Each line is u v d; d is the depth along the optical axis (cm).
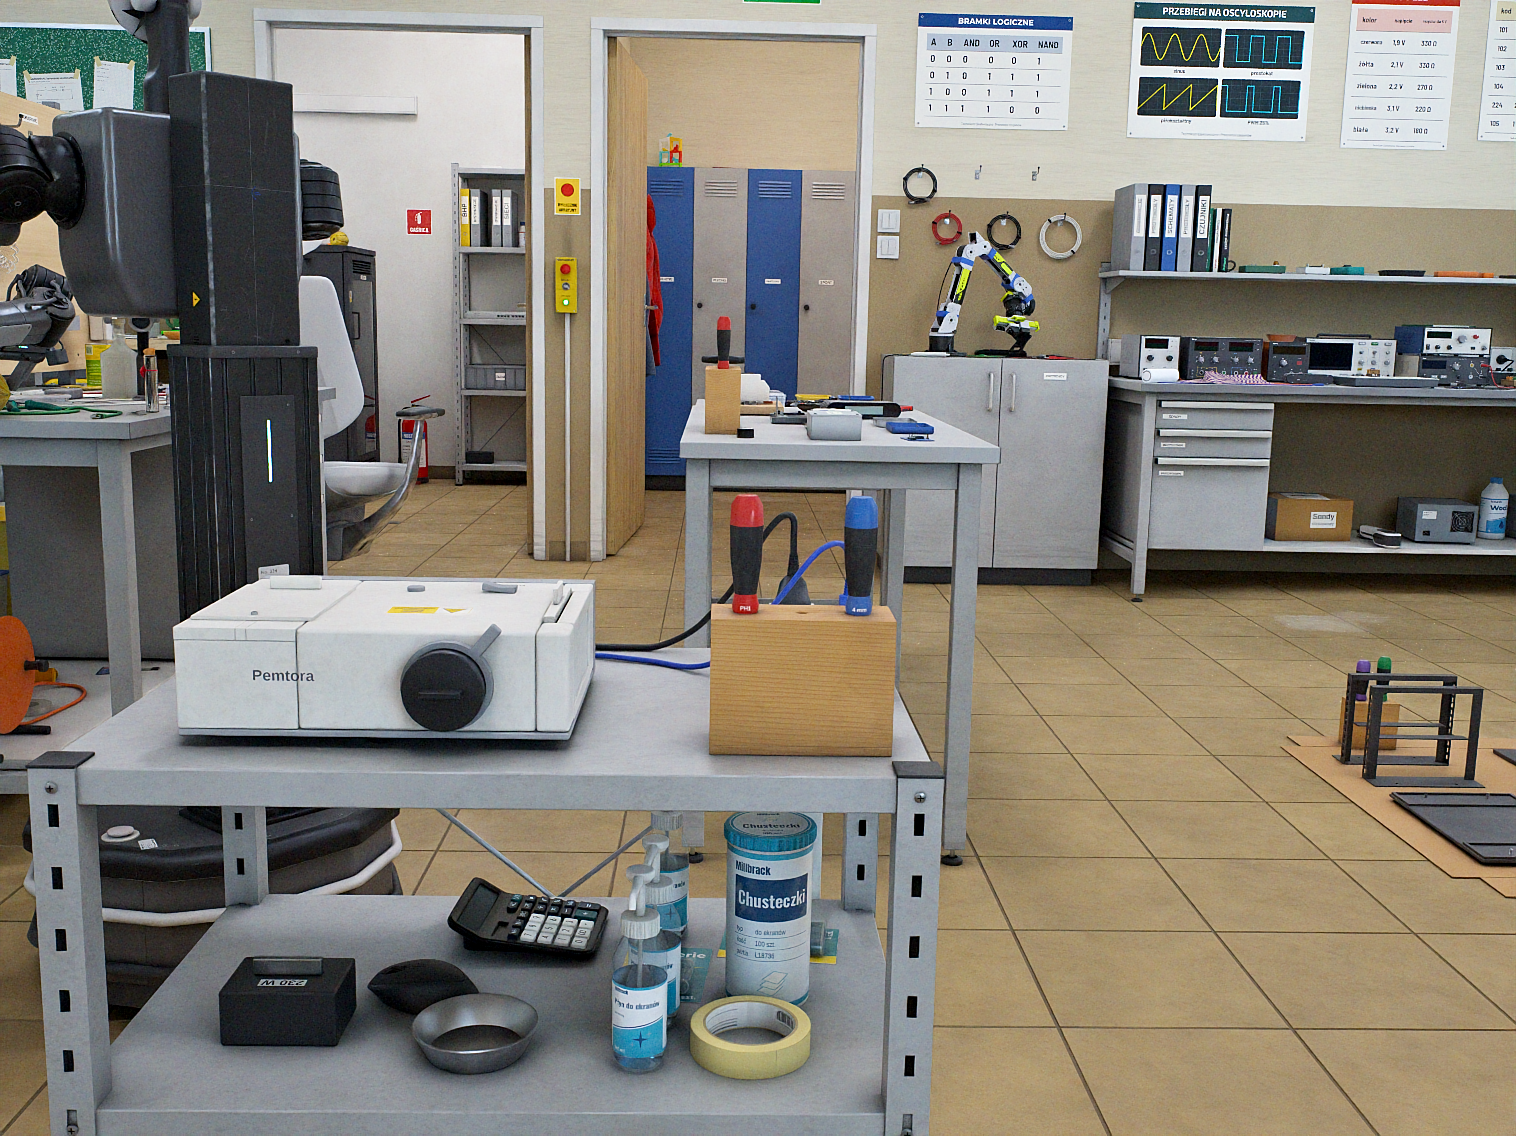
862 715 116.5
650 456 829.1
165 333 516.0
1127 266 545.4
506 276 854.7
